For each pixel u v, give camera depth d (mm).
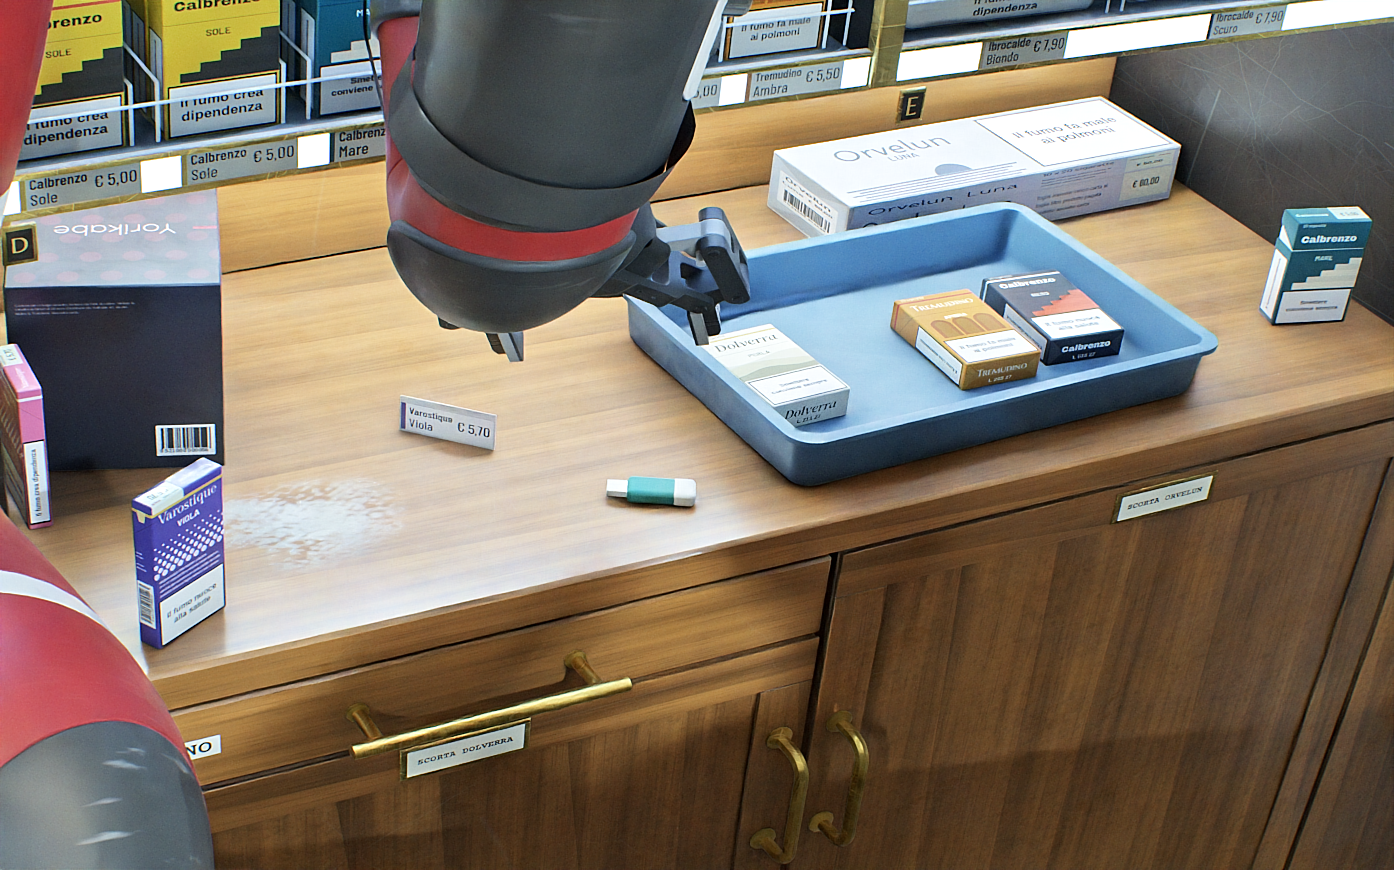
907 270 1664
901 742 1592
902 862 1677
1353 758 1883
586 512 1404
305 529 1365
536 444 1460
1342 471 1646
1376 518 1695
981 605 1544
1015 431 1505
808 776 1507
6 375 1299
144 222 1384
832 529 1425
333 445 1440
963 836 1693
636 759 1476
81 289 1319
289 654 1281
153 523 1212
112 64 1089
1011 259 1695
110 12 1072
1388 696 1858
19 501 1348
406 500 1399
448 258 860
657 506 1416
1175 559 1614
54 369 1348
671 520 1405
